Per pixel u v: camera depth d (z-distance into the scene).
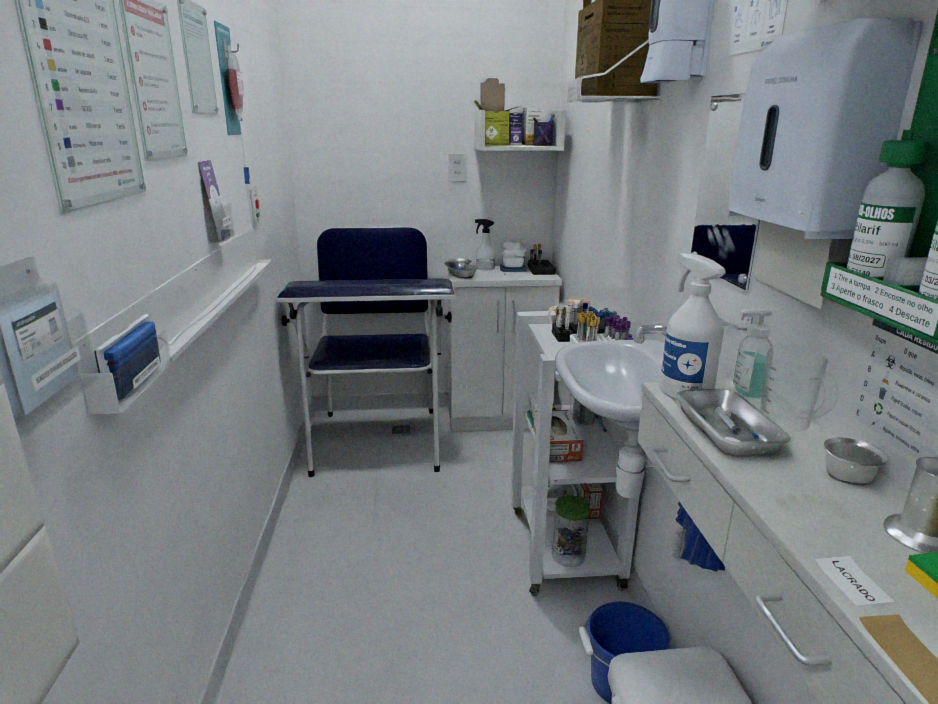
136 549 1.206
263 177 2.298
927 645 0.589
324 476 2.648
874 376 0.901
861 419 0.930
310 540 2.240
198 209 1.603
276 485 2.381
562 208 2.822
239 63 2.010
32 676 0.676
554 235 3.002
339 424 3.105
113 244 1.147
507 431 3.041
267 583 2.029
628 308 1.968
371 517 2.373
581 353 1.643
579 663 1.731
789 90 0.897
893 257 0.793
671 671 1.266
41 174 0.927
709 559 1.346
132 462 1.201
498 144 2.698
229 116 1.880
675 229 1.593
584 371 1.612
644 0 1.568
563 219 2.809
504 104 2.782
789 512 0.795
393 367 2.520
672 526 1.660
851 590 0.659
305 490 2.546
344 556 2.158
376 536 2.264
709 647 1.456
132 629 1.179
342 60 2.664
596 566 1.941
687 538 1.386
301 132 2.754
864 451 0.887
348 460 2.774
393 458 2.792
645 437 1.190
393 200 2.893
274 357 2.405
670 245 1.627
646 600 1.847
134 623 1.188
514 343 2.866
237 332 1.923
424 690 1.646
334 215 2.896
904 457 0.847
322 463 2.749
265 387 2.253
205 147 1.666
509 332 2.845
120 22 1.190
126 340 1.093
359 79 2.697
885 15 0.859
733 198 1.074
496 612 1.913
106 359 1.038
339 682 1.668
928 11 0.786
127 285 1.199
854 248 0.826
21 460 0.670
